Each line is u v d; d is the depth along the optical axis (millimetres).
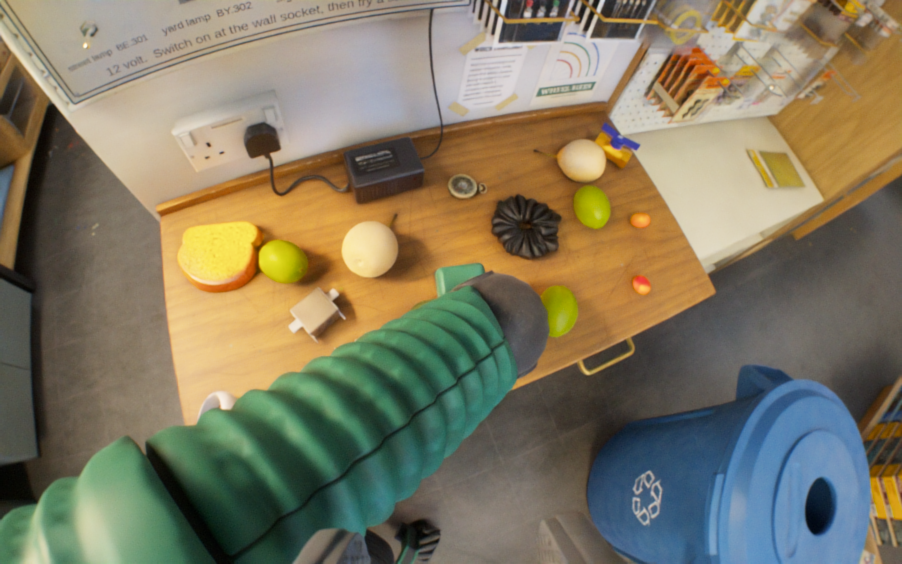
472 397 172
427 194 625
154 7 237
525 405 1314
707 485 646
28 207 1373
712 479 611
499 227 582
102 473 74
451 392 159
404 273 570
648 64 631
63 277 1279
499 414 1294
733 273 1629
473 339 186
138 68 277
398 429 132
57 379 1125
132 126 408
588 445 1277
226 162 547
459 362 172
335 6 313
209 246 529
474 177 648
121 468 75
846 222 1942
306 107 518
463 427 163
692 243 799
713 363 1442
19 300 1070
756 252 1701
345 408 124
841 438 611
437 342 175
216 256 525
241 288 535
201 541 76
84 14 207
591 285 595
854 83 737
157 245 1386
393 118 608
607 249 623
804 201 928
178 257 518
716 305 1550
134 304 1285
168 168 501
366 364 150
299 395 127
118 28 235
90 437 1073
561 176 670
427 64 526
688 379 1405
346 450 117
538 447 1262
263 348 507
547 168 674
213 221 569
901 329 1672
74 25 209
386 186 583
